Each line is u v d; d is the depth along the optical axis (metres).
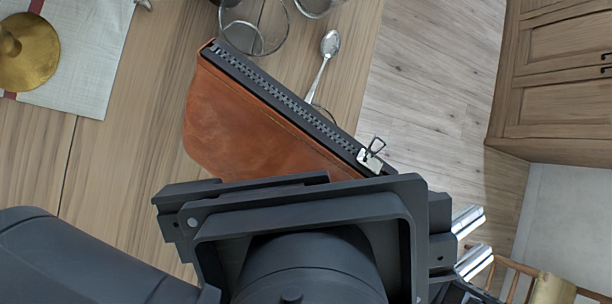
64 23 0.320
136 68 0.354
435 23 1.437
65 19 0.320
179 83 0.372
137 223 0.364
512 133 1.444
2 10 0.290
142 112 0.359
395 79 1.371
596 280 1.287
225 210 0.128
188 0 0.369
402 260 0.129
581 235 1.416
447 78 1.481
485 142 1.582
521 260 1.680
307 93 0.432
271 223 0.113
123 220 0.358
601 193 1.367
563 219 1.524
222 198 0.132
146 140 0.363
